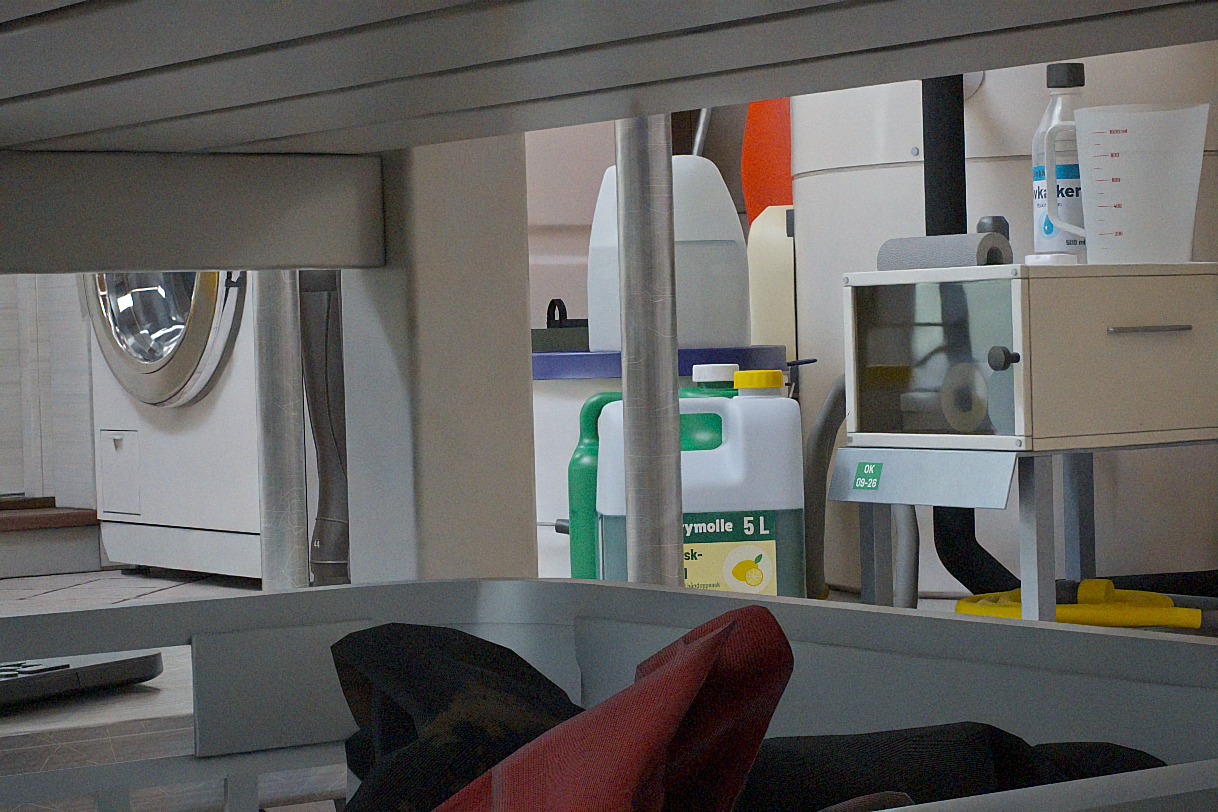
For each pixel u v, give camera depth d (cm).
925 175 293.5
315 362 363.2
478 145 108.0
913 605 286.8
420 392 106.7
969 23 66.3
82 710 124.7
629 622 94.8
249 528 381.4
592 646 96.4
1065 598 276.8
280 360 154.3
